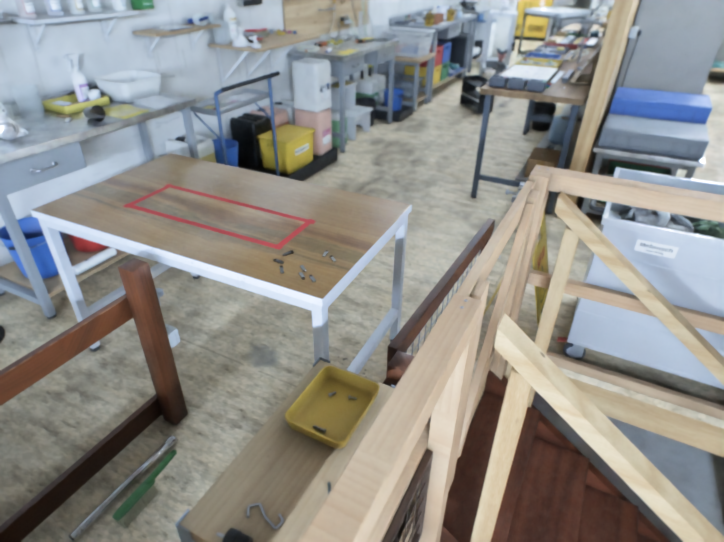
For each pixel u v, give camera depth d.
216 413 2.114
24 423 2.067
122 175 2.339
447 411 1.335
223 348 2.456
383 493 0.792
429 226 3.574
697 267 1.916
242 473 1.041
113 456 1.890
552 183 1.902
